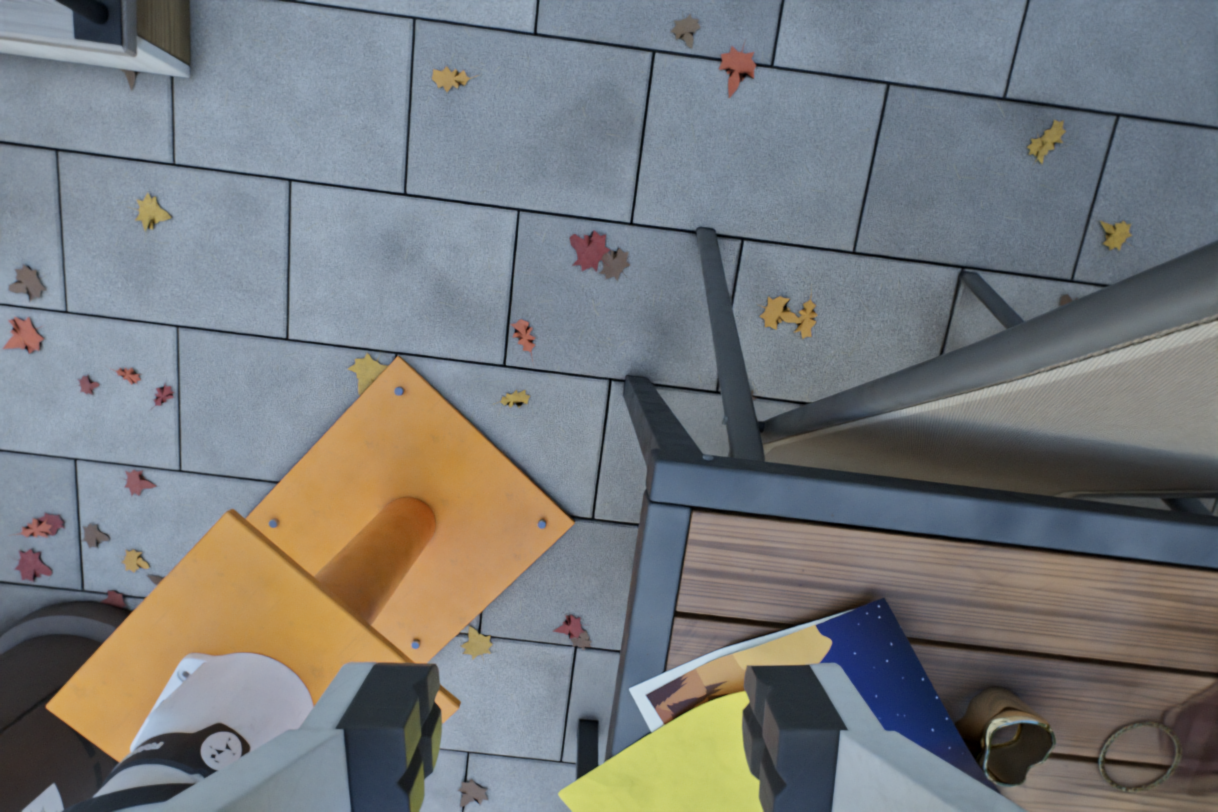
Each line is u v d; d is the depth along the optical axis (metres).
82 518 1.215
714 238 1.053
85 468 1.193
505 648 1.276
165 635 0.632
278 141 1.066
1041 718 0.437
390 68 1.041
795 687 0.086
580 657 1.280
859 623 0.442
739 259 1.124
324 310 1.128
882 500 0.439
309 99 1.052
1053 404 0.369
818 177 1.078
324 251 1.106
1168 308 0.219
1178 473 0.536
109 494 1.205
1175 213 1.092
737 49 1.035
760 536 0.444
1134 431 0.412
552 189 1.083
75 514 1.215
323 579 0.832
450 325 1.134
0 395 1.162
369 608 0.846
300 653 0.636
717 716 0.470
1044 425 0.432
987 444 0.540
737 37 1.031
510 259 1.110
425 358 1.149
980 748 0.440
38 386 1.158
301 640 0.633
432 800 1.357
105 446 1.183
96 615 1.216
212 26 1.027
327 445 1.168
